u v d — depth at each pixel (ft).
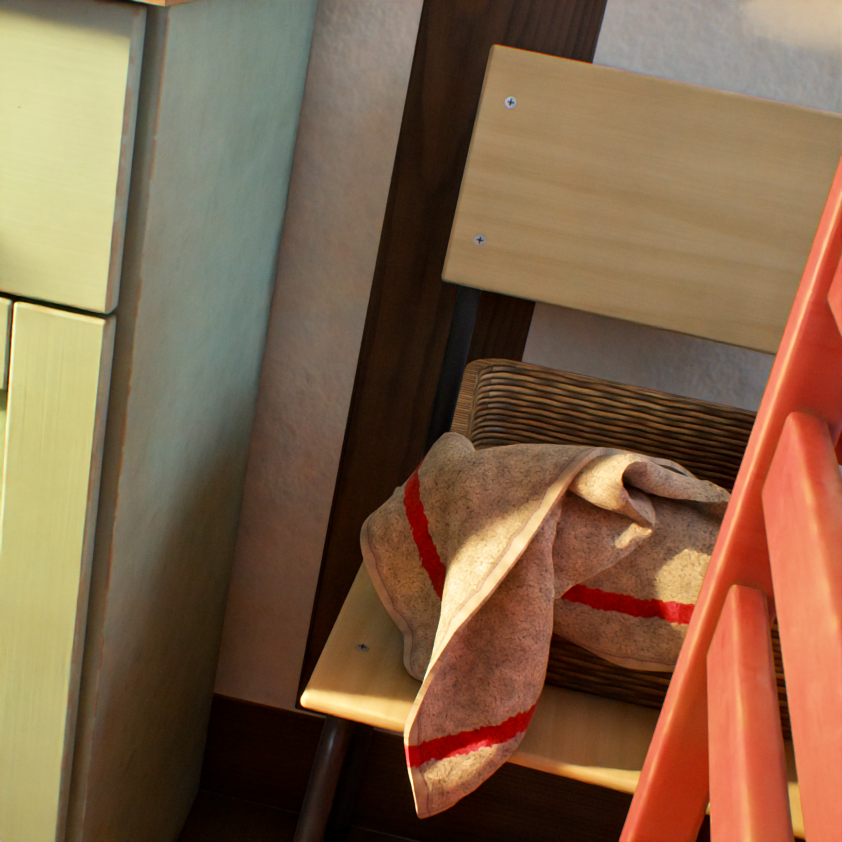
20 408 2.453
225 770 4.634
